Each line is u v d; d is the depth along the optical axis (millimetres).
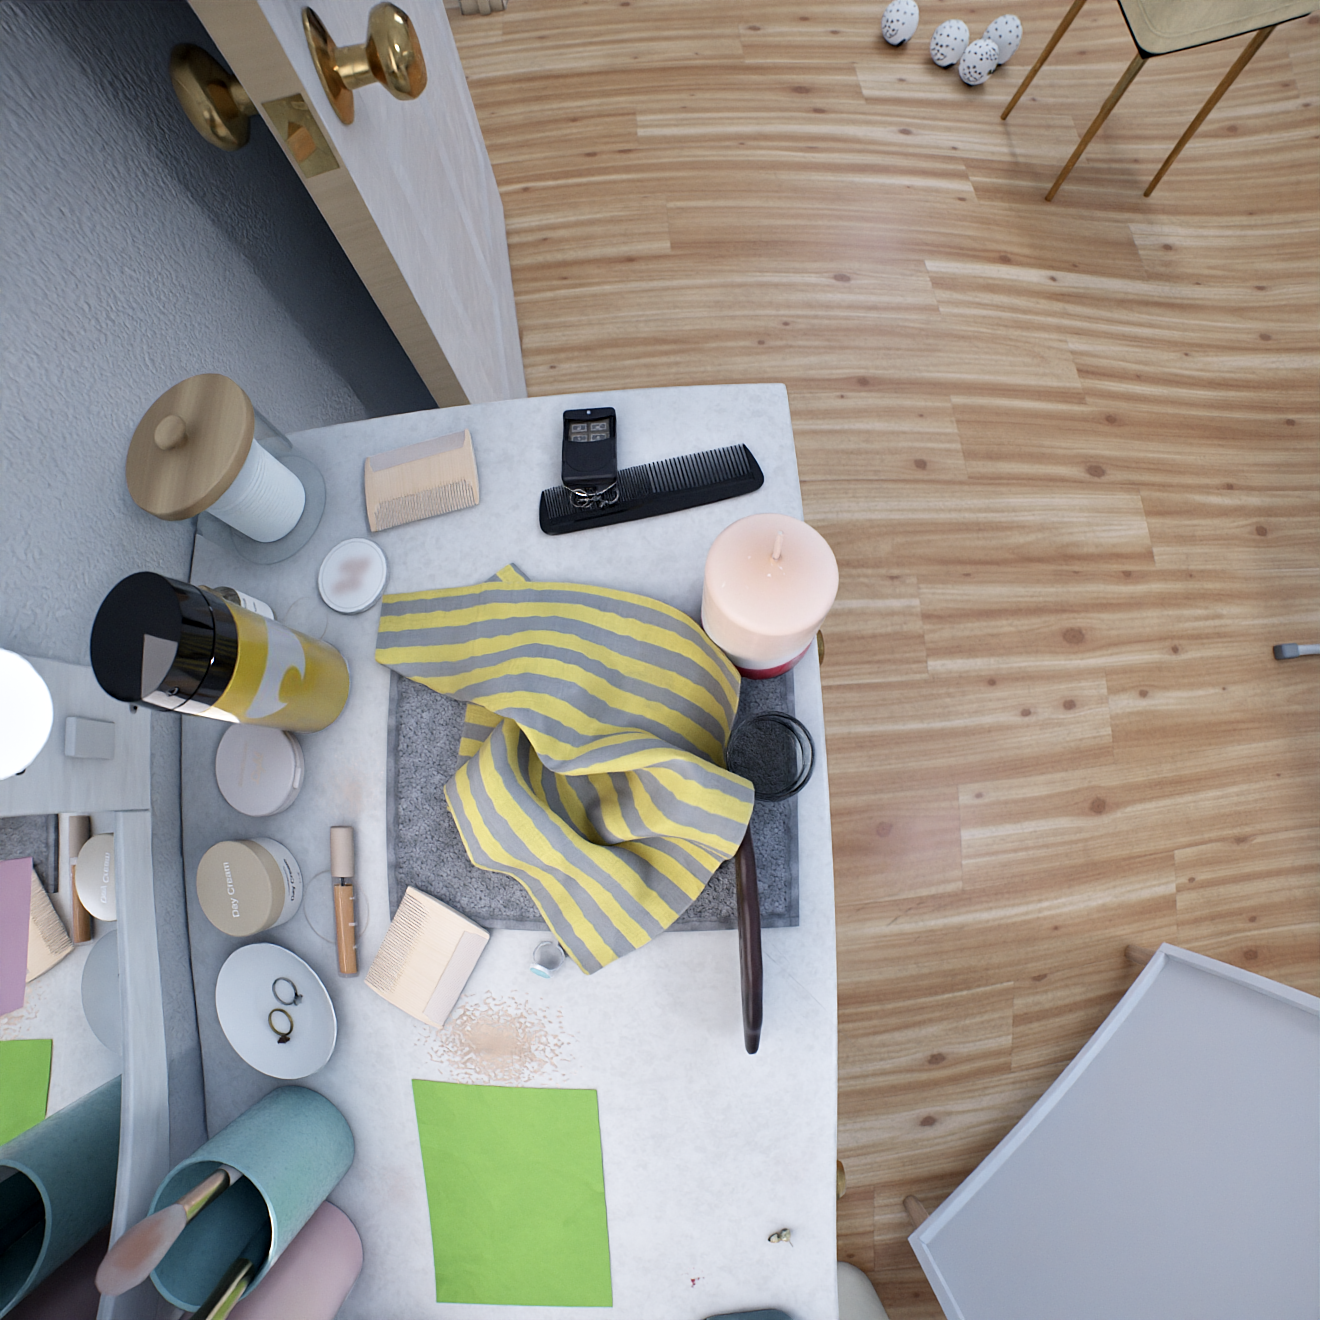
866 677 1191
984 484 1245
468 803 390
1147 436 1258
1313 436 1252
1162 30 992
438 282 614
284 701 361
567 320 1327
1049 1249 749
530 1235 372
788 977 401
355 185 382
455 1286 366
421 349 592
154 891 396
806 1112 385
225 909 372
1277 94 1418
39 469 315
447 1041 399
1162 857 1113
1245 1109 694
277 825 425
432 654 431
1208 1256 627
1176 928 1088
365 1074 395
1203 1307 606
